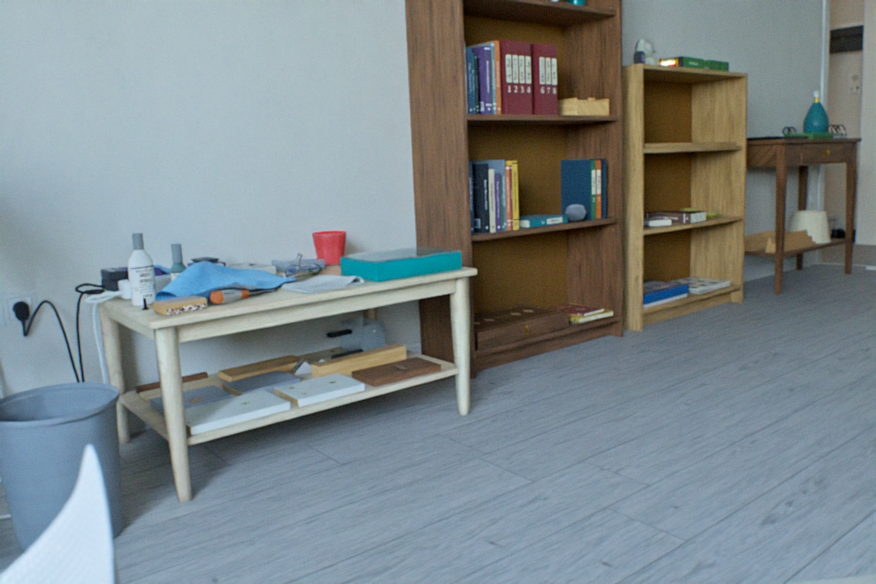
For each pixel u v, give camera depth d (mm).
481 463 1776
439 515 1522
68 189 1908
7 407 1470
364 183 2469
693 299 3232
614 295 2932
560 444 1871
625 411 2088
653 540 1381
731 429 1913
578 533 1422
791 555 1300
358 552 1388
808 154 3659
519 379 2439
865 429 1861
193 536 1472
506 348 2550
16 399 1493
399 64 2501
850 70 5732
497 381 2428
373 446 1914
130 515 1573
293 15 2243
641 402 2157
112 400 1431
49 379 1930
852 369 2369
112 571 339
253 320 1688
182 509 1594
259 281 1911
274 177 2266
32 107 1833
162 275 1893
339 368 2051
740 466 1685
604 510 1510
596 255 2976
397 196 2557
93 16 1896
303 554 1388
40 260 1885
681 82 3467
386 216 2538
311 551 1398
